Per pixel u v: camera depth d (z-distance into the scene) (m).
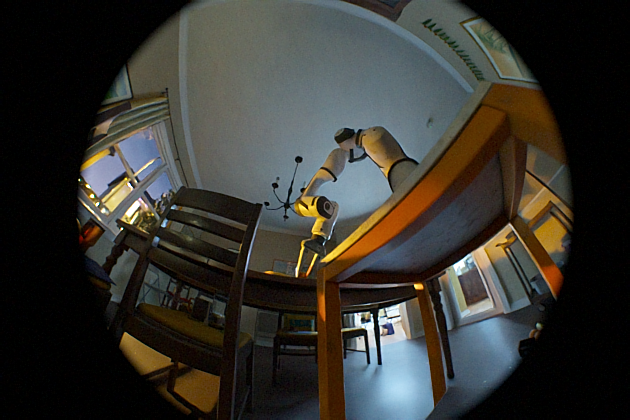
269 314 1.981
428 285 0.687
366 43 0.903
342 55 1.060
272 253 2.984
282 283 0.491
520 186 0.078
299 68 1.185
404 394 0.263
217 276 0.306
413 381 0.352
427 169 0.112
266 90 1.360
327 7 0.540
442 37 0.451
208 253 0.328
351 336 1.070
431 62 0.908
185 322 0.227
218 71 0.974
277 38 0.825
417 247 0.224
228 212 0.437
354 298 0.569
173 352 0.109
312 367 0.874
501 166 0.088
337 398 0.085
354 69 1.202
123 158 0.481
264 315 1.935
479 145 0.060
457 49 0.475
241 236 0.418
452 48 0.509
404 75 1.164
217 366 0.148
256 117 1.627
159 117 0.761
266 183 2.492
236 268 0.349
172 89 0.770
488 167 0.097
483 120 0.053
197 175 2.142
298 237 3.477
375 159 0.438
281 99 1.487
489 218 0.181
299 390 0.425
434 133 1.742
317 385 0.506
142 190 0.861
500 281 0.674
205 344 0.192
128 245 0.275
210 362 0.147
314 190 0.727
